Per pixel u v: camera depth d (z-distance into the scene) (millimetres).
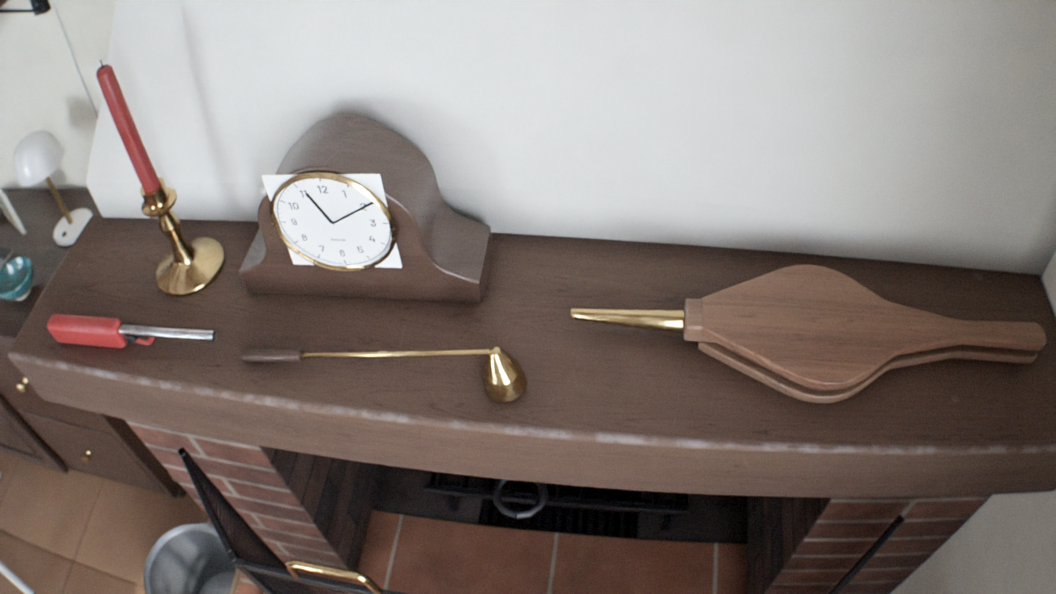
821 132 640
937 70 573
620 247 762
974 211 670
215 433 715
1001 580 712
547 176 718
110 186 793
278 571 667
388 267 688
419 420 631
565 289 725
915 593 967
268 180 614
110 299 737
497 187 735
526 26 609
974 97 582
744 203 710
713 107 640
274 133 716
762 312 654
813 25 570
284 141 722
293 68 659
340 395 647
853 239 724
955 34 546
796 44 584
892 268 731
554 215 754
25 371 703
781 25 575
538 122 676
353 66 652
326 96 679
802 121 636
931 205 675
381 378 659
